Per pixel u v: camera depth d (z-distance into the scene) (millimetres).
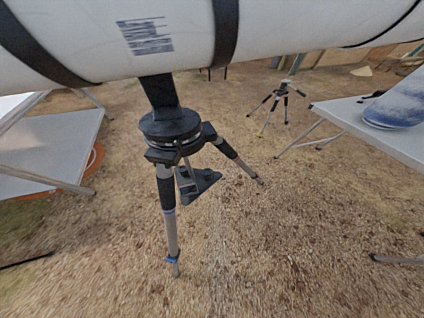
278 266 764
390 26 186
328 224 913
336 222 921
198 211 975
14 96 793
